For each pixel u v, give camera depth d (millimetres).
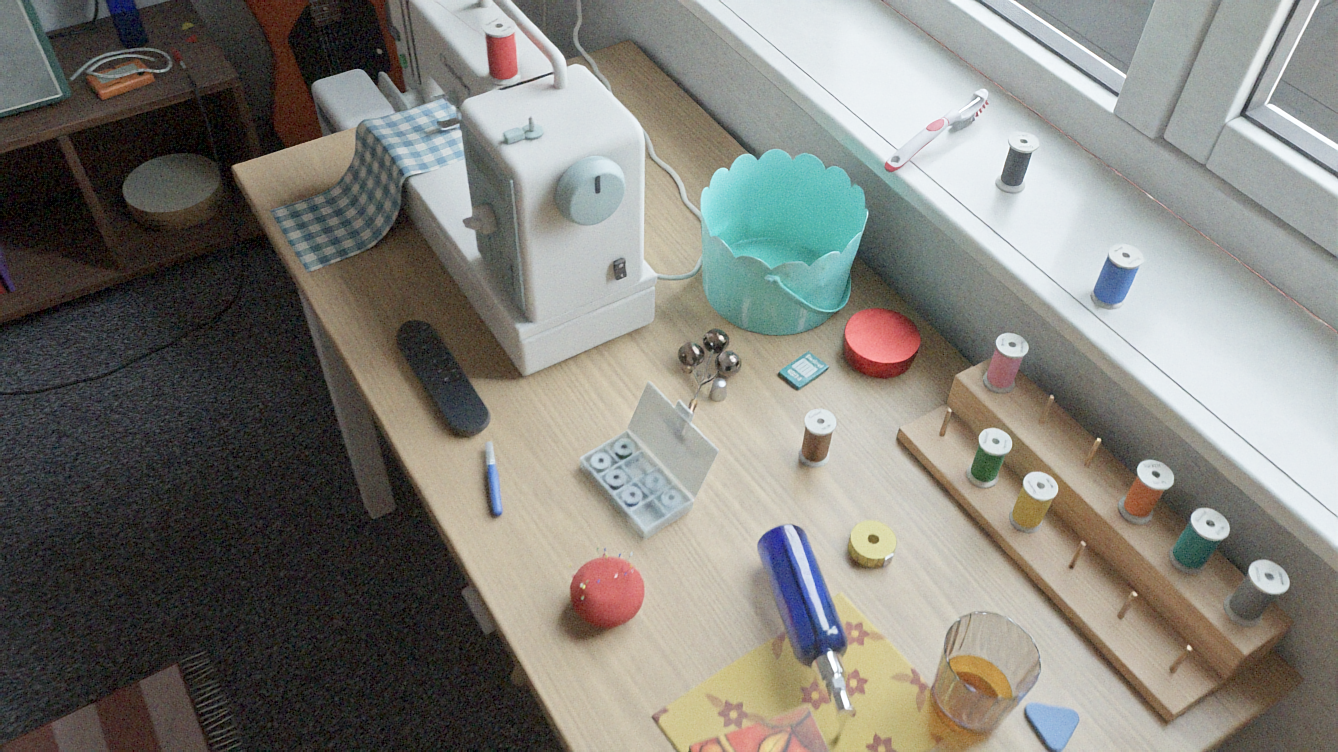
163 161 2426
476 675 1814
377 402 1220
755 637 1046
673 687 1011
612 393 1236
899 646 1043
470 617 1882
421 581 1928
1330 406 1036
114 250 2222
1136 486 1044
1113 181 1243
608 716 992
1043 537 1107
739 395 1238
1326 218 1067
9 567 1925
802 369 1257
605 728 985
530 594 1070
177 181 2384
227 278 2395
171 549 1958
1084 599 1062
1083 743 986
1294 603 1035
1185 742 989
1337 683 1029
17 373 2210
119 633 1853
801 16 1449
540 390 1237
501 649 1844
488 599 1065
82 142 2374
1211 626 1000
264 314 2328
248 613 1878
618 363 1265
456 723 1760
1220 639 997
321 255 1368
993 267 1165
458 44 1167
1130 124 1212
